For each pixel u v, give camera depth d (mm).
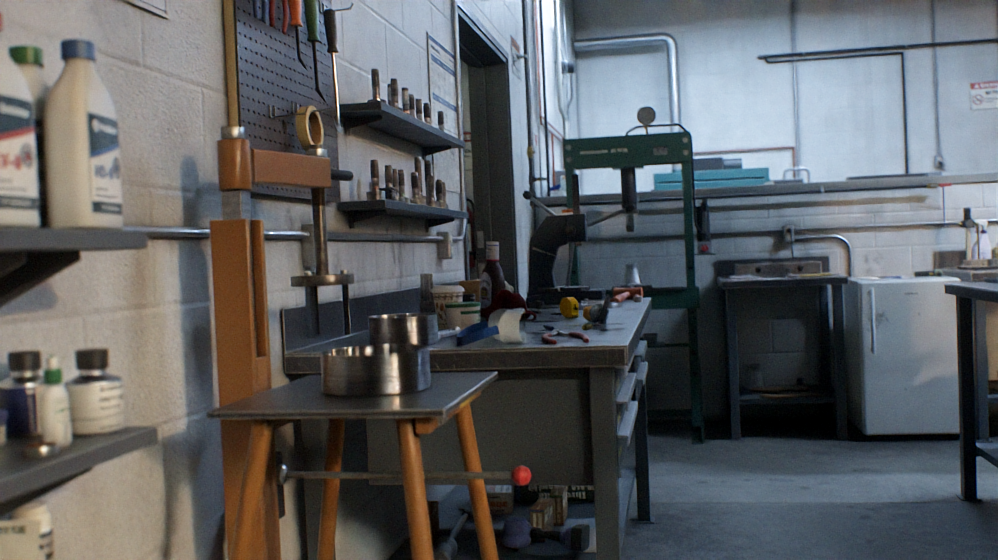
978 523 3500
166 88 1678
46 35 1357
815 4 8528
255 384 1627
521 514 3134
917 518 3605
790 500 3950
